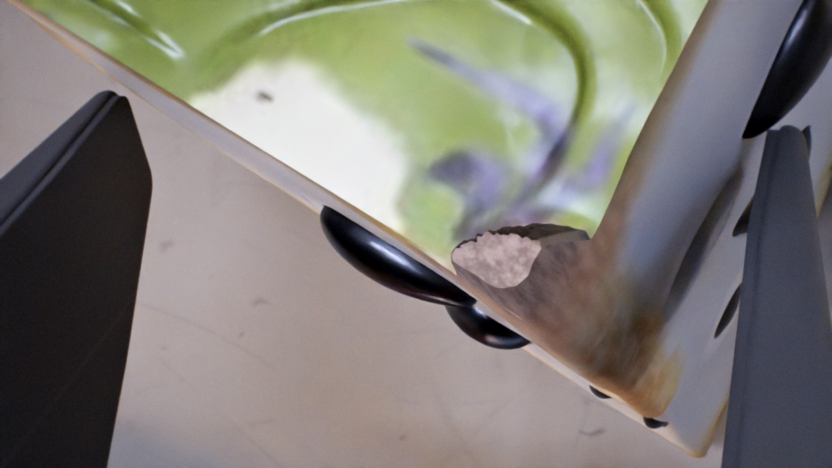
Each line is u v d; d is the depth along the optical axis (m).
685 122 0.103
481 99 0.099
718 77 0.104
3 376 0.129
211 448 0.212
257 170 0.148
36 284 0.132
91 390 0.142
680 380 0.154
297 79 0.101
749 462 0.093
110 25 0.103
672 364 0.146
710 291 0.143
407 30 0.101
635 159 0.097
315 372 0.201
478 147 0.099
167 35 0.103
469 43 0.100
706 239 0.131
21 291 0.130
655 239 0.112
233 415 0.207
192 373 0.201
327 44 0.102
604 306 0.107
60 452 0.138
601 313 0.107
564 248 0.093
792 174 0.117
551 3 0.097
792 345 0.101
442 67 0.100
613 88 0.095
